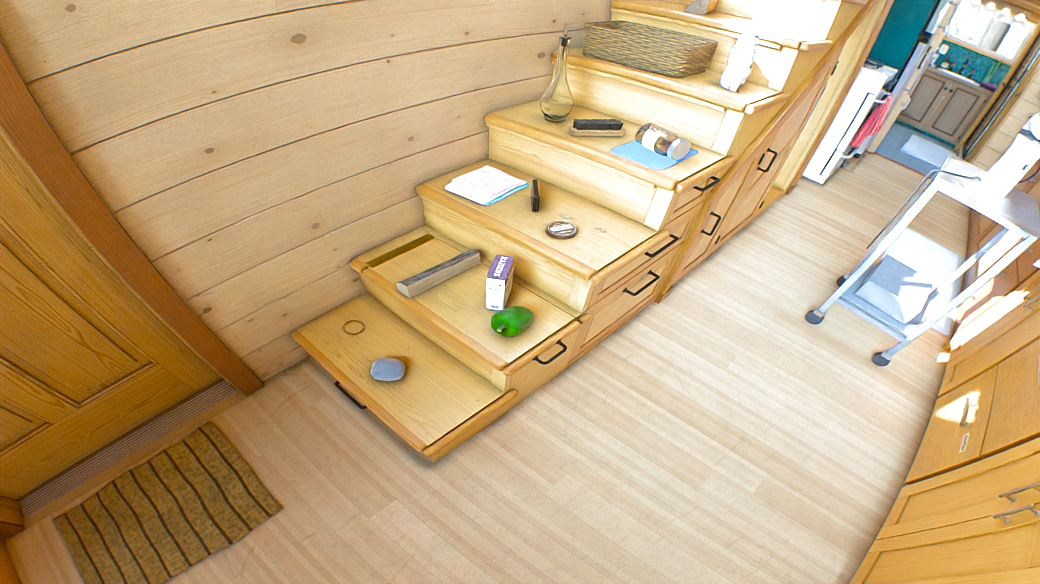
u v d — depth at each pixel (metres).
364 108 0.962
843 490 1.150
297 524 1.071
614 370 1.472
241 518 1.059
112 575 0.883
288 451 1.225
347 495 1.143
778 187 2.298
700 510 1.130
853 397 1.395
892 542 0.867
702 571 1.003
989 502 0.668
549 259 1.071
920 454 1.103
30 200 0.648
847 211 2.283
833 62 1.297
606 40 1.085
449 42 0.964
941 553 0.682
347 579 0.974
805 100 1.355
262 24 0.660
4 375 0.794
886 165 2.857
